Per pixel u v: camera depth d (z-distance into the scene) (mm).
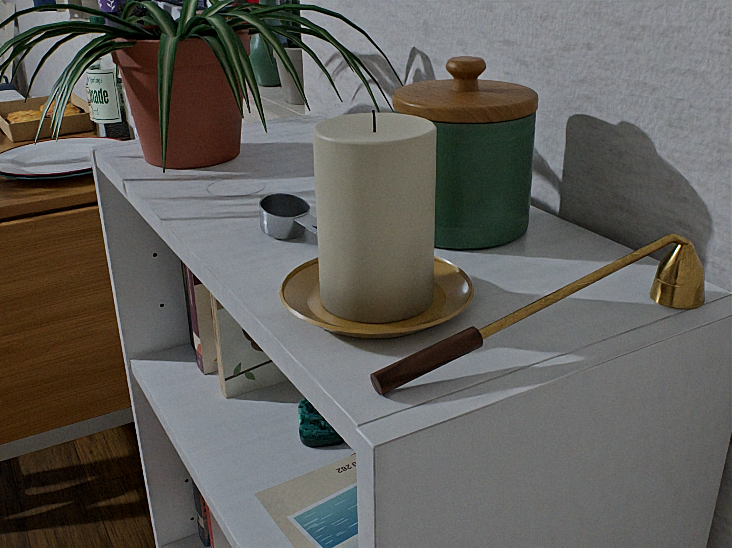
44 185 1460
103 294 1468
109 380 1529
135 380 930
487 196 530
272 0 1143
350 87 883
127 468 1857
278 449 754
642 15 511
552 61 594
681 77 495
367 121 449
